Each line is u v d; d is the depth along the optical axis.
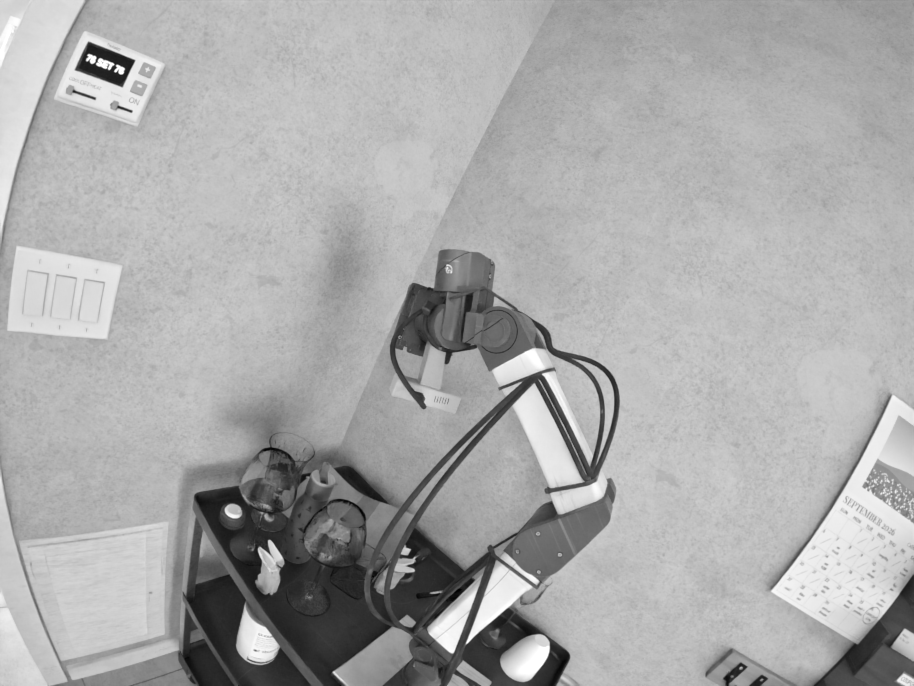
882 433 0.421
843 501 0.450
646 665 0.608
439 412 0.935
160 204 0.469
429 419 0.948
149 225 0.470
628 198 0.731
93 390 0.491
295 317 0.779
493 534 0.834
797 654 0.438
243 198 0.572
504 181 0.887
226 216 0.564
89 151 0.349
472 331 0.443
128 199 0.426
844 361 0.487
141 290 0.503
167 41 0.349
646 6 0.697
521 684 0.575
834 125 0.482
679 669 0.569
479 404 0.880
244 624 0.634
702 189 0.648
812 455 0.507
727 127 0.615
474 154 0.937
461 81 0.781
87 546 0.545
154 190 0.451
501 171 0.893
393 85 0.667
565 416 0.391
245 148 0.530
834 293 0.503
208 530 0.596
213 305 0.620
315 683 0.429
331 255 0.775
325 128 0.617
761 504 0.549
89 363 0.471
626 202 0.733
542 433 0.419
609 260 0.748
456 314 0.472
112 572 0.615
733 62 0.595
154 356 0.566
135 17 0.296
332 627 0.558
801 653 0.434
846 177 0.478
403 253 0.933
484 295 0.472
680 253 0.672
